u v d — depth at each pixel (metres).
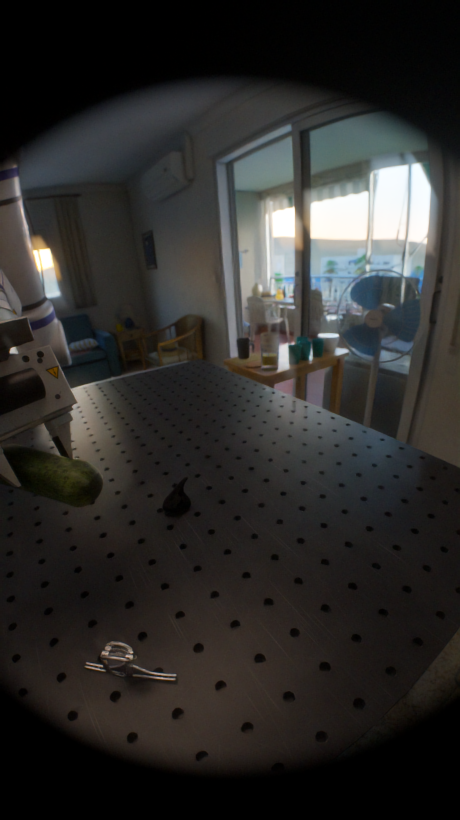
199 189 2.609
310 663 0.309
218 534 0.487
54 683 0.293
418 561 0.409
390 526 0.473
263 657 0.325
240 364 1.689
